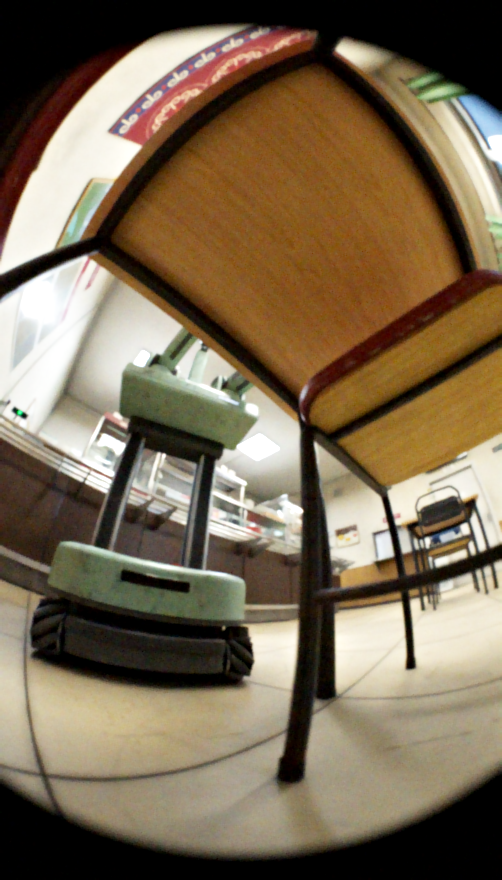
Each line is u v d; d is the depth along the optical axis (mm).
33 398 1977
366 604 3573
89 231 315
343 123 141
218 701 262
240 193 286
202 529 908
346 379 279
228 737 150
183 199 292
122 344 2920
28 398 1811
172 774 68
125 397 924
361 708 192
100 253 332
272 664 522
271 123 164
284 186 271
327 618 353
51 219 532
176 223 331
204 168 244
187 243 366
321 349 552
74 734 80
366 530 4388
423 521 1449
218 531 1991
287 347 556
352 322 485
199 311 475
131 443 975
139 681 293
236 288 445
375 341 252
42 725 68
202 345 1458
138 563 412
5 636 226
